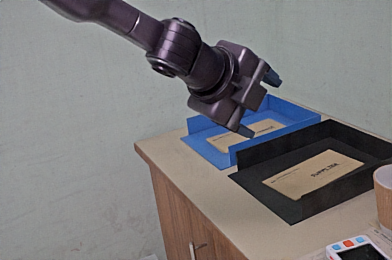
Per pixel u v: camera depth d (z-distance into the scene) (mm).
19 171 1236
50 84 1201
